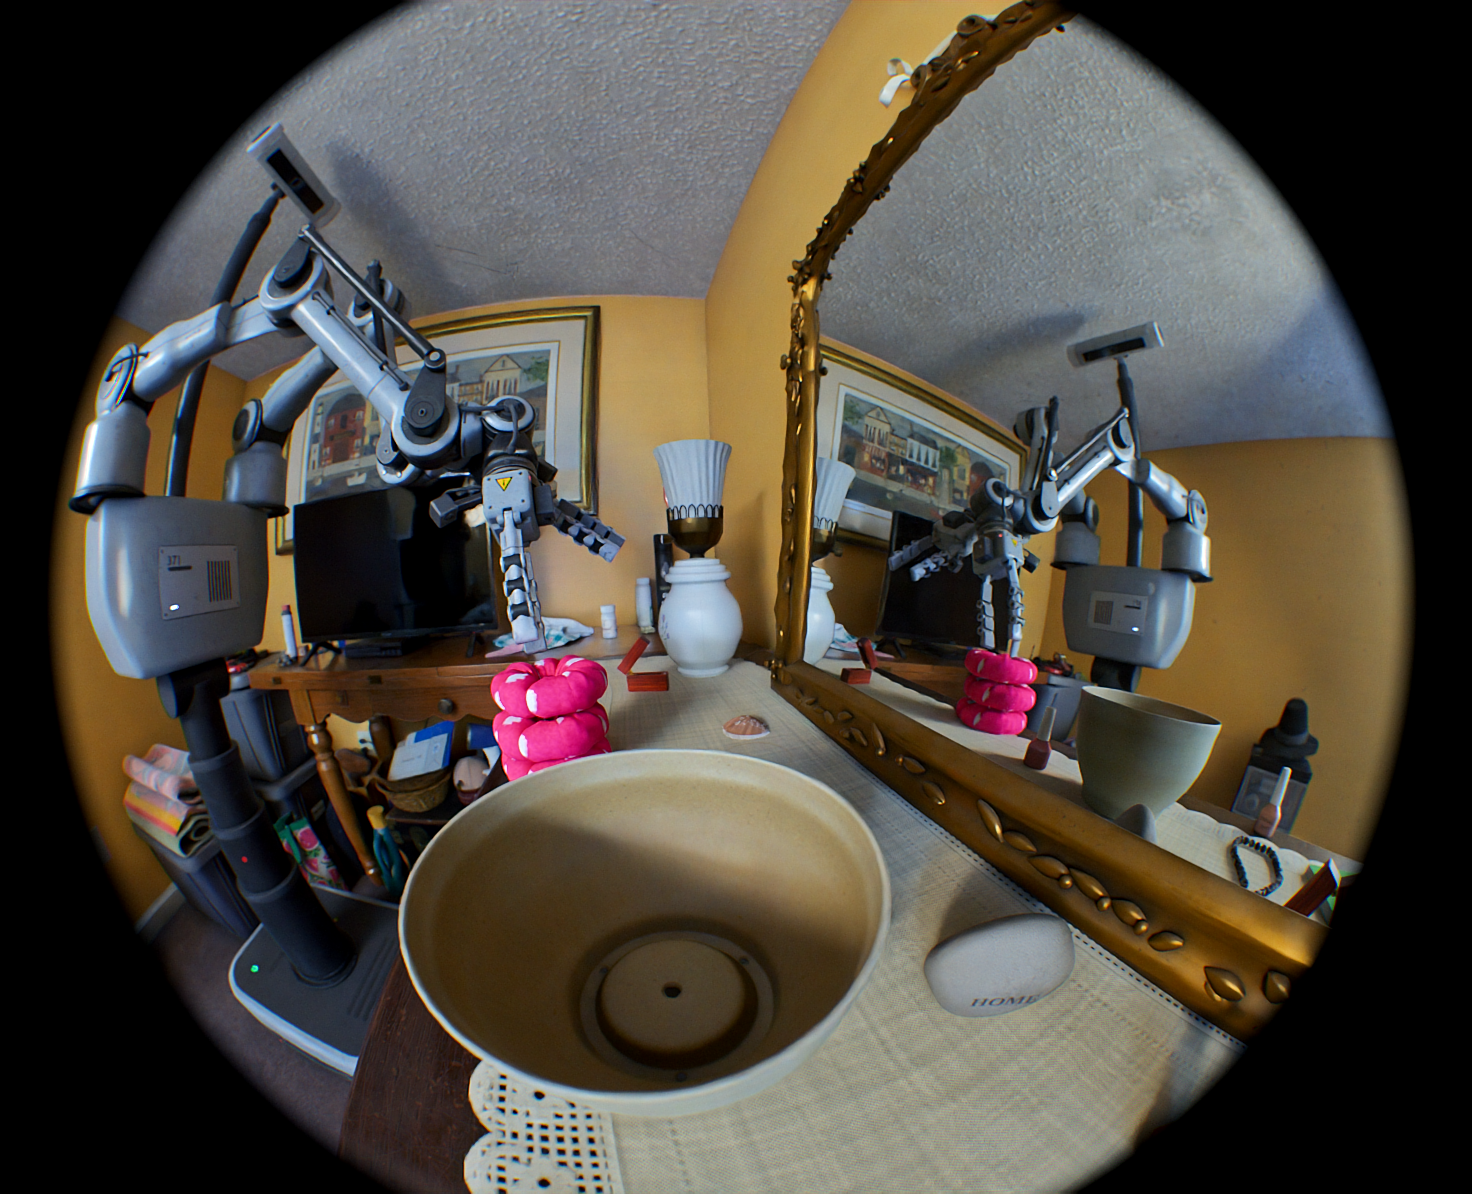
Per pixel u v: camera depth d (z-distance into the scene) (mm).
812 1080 78
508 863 136
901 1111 54
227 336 138
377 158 254
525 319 1087
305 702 659
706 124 471
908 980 123
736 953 152
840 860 129
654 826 186
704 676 665
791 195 518
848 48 186
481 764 952
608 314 1188
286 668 655
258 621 363
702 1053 90
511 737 289
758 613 965
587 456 1207
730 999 116
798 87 349
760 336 781
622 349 1221
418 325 982
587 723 320
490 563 932
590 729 318
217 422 581
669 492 648
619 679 665
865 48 164
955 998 94
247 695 589
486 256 799
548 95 300
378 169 288
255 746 609
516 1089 60
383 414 302
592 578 1284
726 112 434
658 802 187
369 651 828
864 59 184
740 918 161
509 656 874
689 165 608
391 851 791
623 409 1250
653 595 1345
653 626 1249
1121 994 59
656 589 1267
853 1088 71
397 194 403
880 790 301
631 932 159
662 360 1264
